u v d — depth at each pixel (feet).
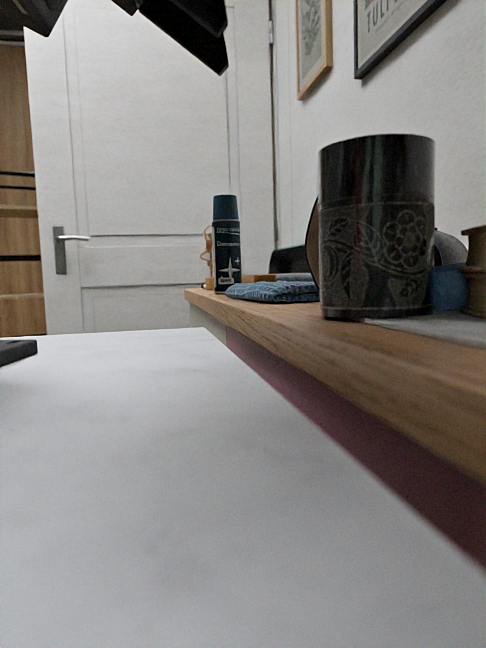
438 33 3.028
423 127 3.241
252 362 1.574
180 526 0.352
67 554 0.321
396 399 0.566
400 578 0.285
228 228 2.558
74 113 6.247
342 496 0.391
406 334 0.782
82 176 6.342
